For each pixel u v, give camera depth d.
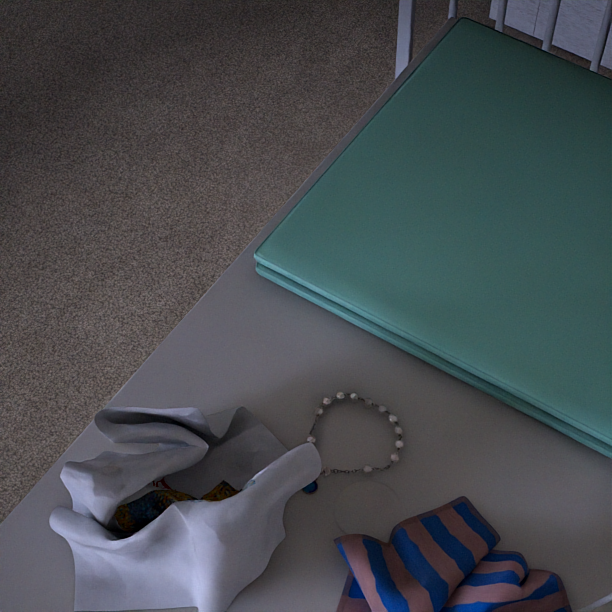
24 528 0.615
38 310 1.641
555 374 0.641
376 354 0.676
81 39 1.931
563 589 0.596
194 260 1.692
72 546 0.597
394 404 0.658
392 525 0.619
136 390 0.661
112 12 1.966
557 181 0.716
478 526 0.613
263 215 1.738
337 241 0.688
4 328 1.624
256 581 0.601
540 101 0.750
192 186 1.766
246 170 1.784
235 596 0.582
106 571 0.600
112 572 0.600
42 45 1.922
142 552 0.574
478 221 0.697
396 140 0.732
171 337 0.680
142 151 1.802
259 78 1.889
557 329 0.657
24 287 1.662
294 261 0.681
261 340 0.680
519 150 0.728
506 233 0.693
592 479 0.635
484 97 0.752
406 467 0.637
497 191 0.710
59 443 1.529
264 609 0.593
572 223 0.699
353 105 1.860
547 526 0.620
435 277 0.674
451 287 0.670
